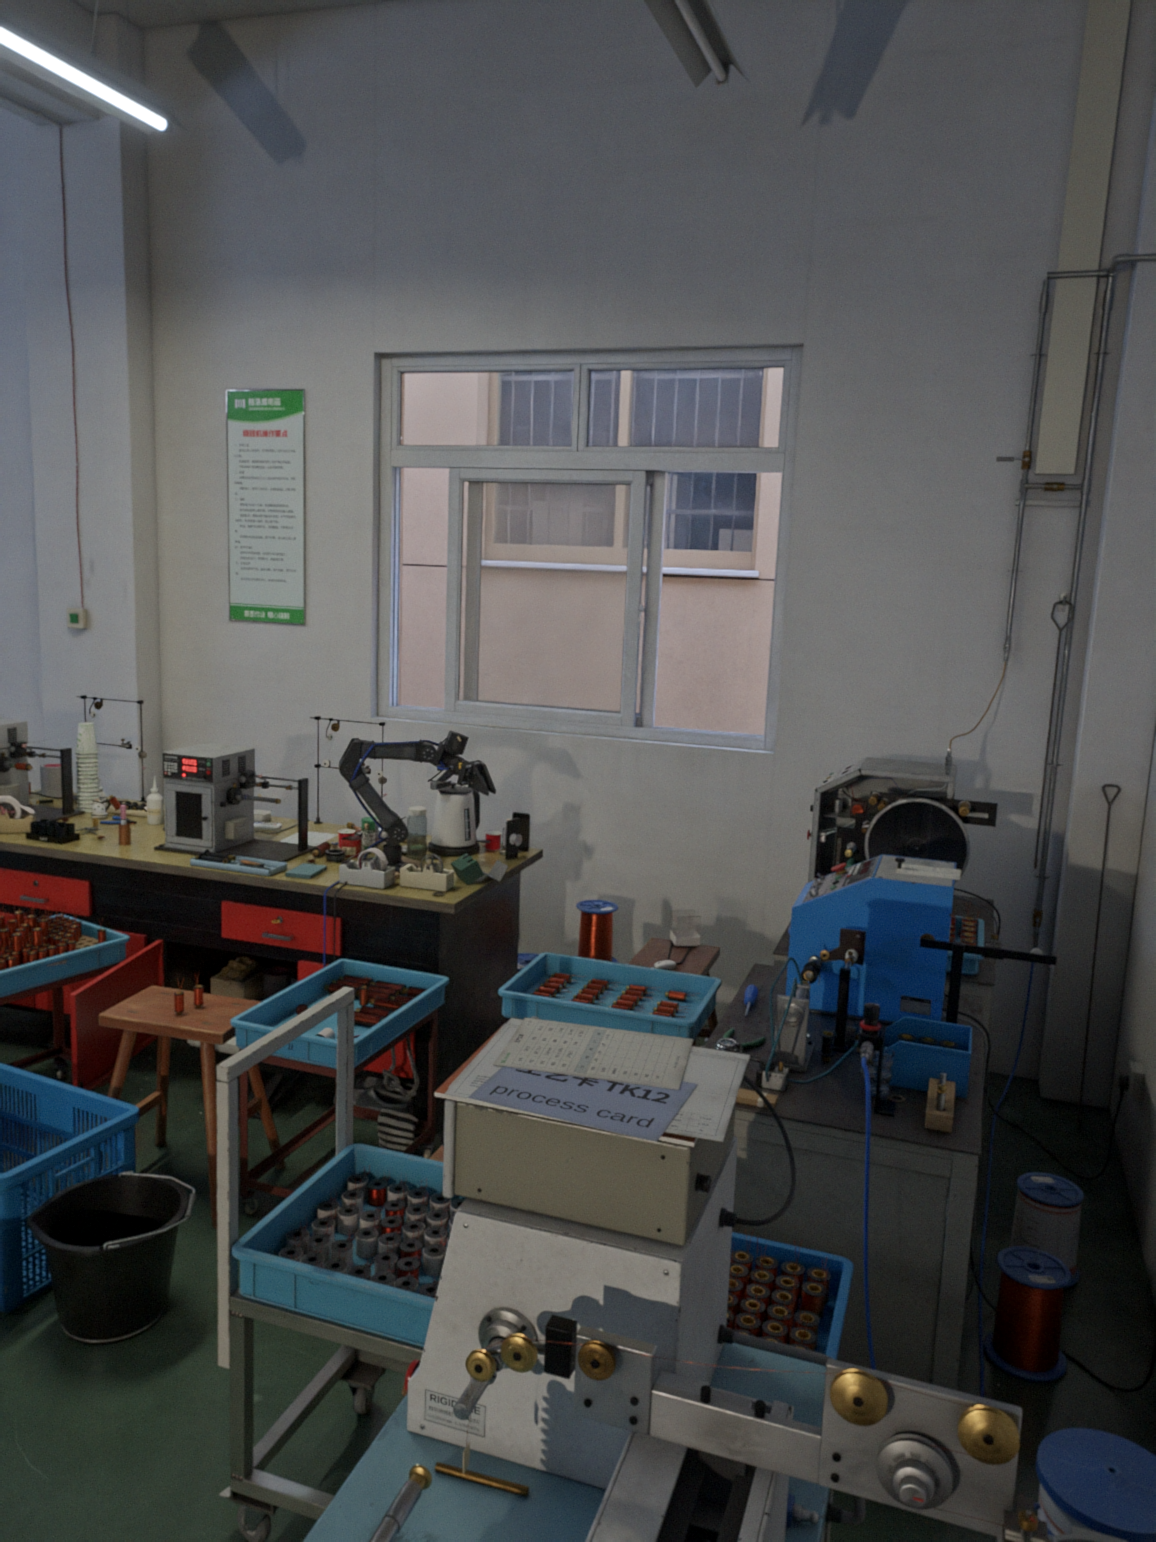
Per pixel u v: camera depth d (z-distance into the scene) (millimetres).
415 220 4631
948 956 3253
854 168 4095
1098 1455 2127
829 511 4287
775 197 4191
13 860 4146
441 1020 3720
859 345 4172
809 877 3931
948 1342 2336
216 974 4313
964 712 4239
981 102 3942
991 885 4298
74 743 5346
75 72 3281
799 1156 2386
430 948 3660
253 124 4791
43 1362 2670
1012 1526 1009
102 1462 2391
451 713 4961
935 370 4105
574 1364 1156
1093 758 3976
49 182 4952
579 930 4518
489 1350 1177
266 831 4365
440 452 4802
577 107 4367
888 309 4125
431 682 6768
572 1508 1253
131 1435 2463
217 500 5104
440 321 4659
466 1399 1178
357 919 3730
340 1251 2159
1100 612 3904
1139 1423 2616
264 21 4711
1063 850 4191
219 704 5255
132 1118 3076
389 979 3601
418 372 4807
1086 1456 2123
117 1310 2706
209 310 4980
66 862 4072
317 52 4659
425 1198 2350
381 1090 3896
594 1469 1278
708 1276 1368
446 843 4107
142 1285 2725
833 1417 1065
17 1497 2301
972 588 4169
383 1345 2003
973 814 3720
